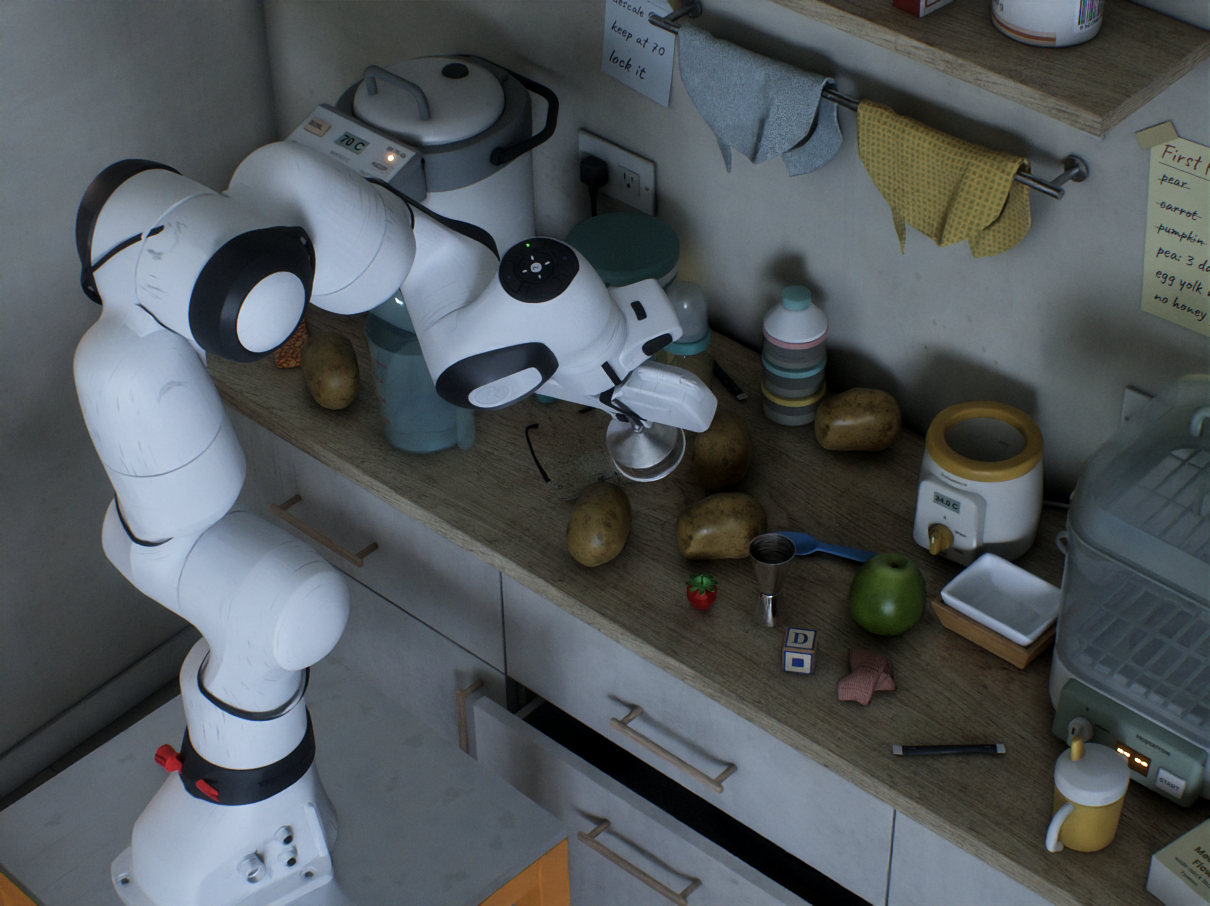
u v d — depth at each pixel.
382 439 2.865
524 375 2.281
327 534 2.948
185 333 1.953
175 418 1.985
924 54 2.317
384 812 2.420
